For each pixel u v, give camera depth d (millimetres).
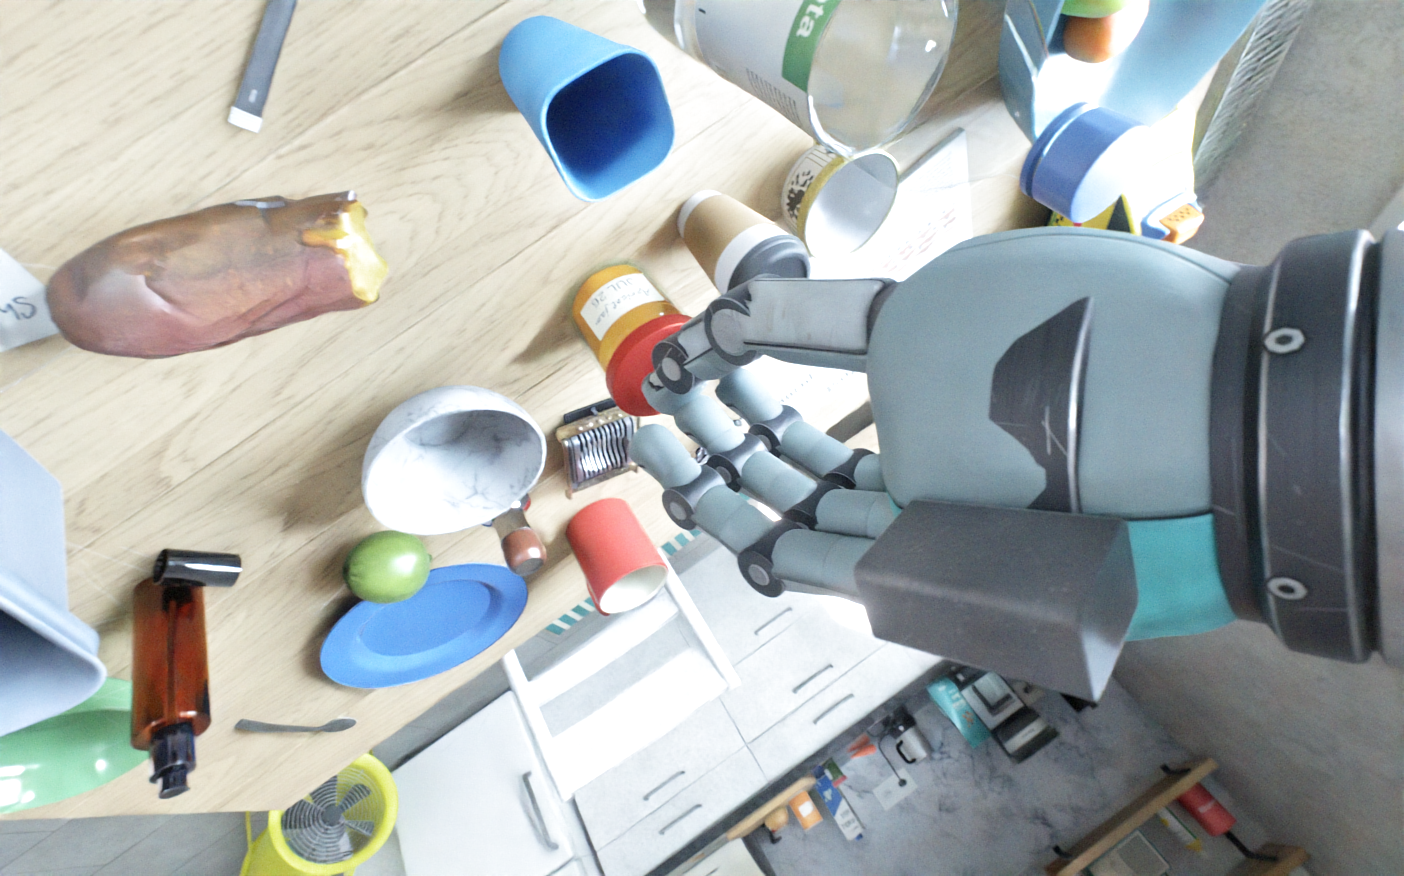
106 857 1982
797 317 137
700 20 308
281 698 643
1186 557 86
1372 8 724
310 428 447
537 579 737
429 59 333
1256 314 81
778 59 269
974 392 99
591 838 2235
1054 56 562
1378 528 69
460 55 339
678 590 1191
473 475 524
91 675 318
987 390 98
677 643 2491
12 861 1768
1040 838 2316
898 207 598
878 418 113
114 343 296
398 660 686
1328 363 72
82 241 311
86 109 281
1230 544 82
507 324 474
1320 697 1508
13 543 312
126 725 530
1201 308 86
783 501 174
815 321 134
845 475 179
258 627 556
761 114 461
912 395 105
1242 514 79
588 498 678
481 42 340
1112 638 79
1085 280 94
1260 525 76
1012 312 98
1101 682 76
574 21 356
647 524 778
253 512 471
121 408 373
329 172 345
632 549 646
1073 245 98
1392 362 69
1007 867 2303
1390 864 1680
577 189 323
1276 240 959
